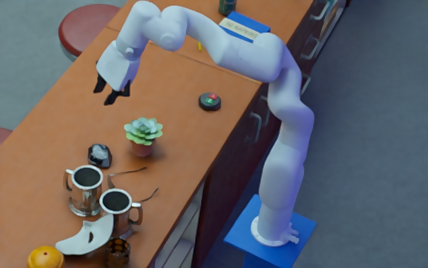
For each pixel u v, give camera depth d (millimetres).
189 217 3109
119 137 2993
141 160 2933
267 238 2793
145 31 2301
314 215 3797
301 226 2864
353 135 4152
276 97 2389
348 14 4776
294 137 2482
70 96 3102
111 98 2447
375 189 3936
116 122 3040
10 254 2627
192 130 3052
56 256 2536
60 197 2792
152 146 2981
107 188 2837
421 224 3826
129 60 2362
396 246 3729
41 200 2776
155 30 2291
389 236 3762
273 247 2795
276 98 2388
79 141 2962
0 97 4546
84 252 2574
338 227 3766
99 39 3323
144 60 3269
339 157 4046
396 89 4404
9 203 2755
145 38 2326
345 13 4779
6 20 4959
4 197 2769
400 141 4158
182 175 2908
